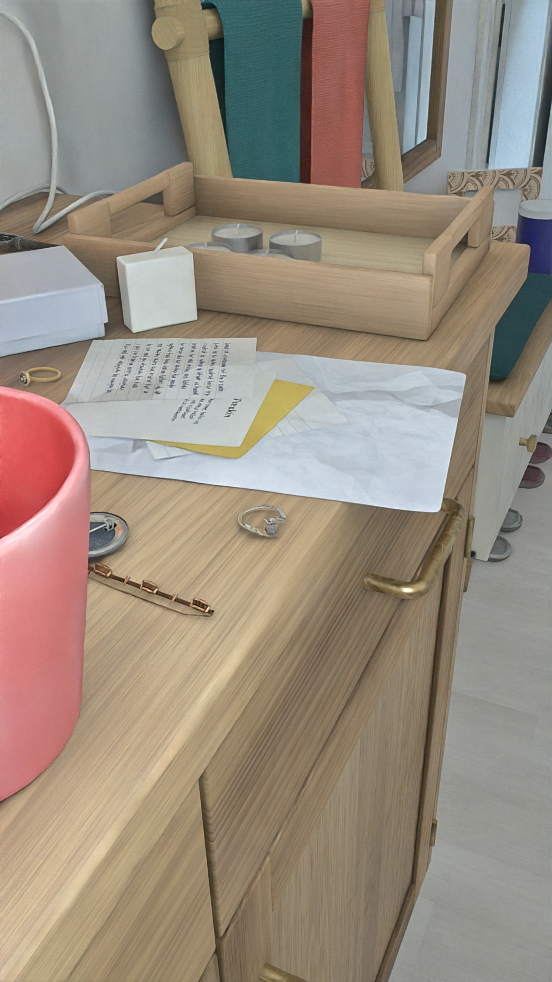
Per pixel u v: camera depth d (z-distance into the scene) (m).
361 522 0.414
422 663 0.787
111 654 0.310
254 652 0.320
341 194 0.697
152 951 0.339
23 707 0.239
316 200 0.707
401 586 0.505
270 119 0.938
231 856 0.401
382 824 0.776
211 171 0.819
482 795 1.308
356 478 0.405
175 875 0.344
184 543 0.365
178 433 0.440
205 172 0.819
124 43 0.967
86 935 0.246
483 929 1.134
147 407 0.465
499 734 1.406
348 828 0.649
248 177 0.914
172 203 0.715
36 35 0.843
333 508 0.385
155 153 1.066
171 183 0.707
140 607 0.331
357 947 0.793
